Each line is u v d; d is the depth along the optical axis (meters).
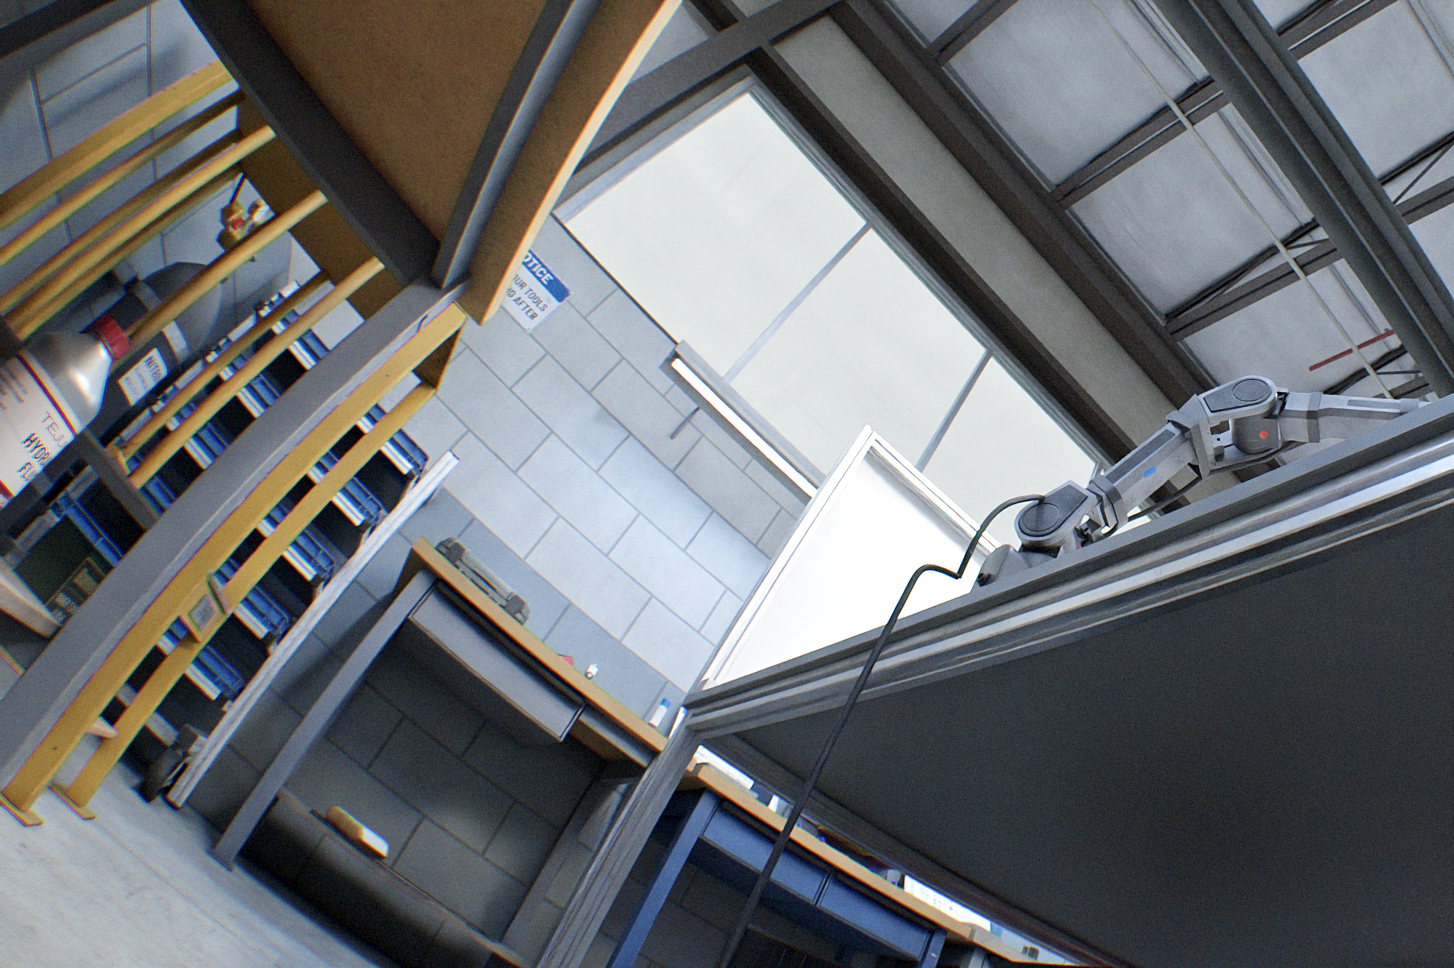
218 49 0.672
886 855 1.269
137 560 0.491
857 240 4.133
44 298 0.565
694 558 2.769
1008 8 4.639
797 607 1.394
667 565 2.678
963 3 4.977
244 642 1.513
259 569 0.915
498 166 0.731
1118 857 1.100
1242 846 0.986
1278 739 0.795
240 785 1.366
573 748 2.122
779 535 3.077
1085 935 1.427
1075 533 0.922
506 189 0.800
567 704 1.808
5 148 0.546
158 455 0.669
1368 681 0.702
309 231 1.088
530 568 2.293
